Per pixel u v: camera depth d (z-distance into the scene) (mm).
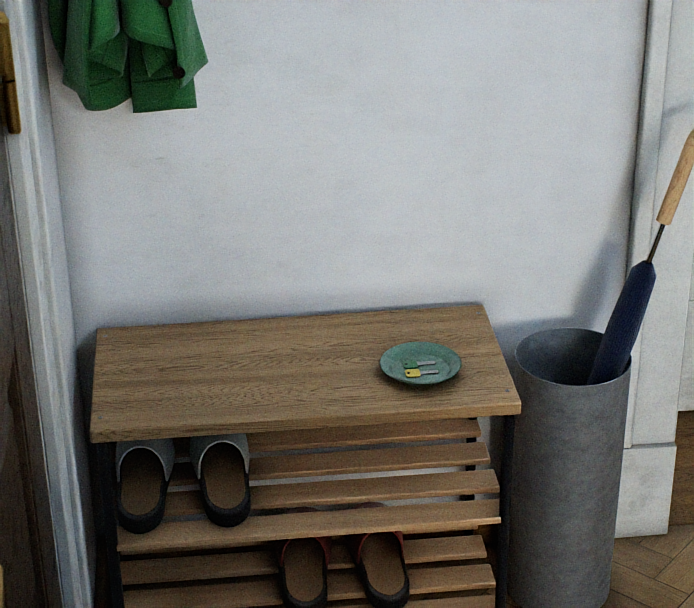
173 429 2260
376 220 2497
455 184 2481
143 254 2483
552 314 2614
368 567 2563
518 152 2466
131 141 2390
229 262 2505
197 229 2472
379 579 2536
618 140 2474
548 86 2418
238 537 2376
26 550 1760
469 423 2642
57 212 2343
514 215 2518
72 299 2507
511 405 2301
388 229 2507
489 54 2383
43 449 1954
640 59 2412
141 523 2371
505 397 2314
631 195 2523
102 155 2396
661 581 2710
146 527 2378
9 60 1703
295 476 2527
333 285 2545
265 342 2465
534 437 2475
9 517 1634
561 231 2541
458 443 2590
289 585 2525
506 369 2384
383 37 2352
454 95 2409
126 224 2455
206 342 2467
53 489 1993
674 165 2486
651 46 2376
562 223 2534
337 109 2400
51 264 1930
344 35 2344
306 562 2577
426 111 2417
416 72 2384
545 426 2451
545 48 2388
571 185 2503
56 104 2349
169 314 2539
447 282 2564
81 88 2167
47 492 1969
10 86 1716
